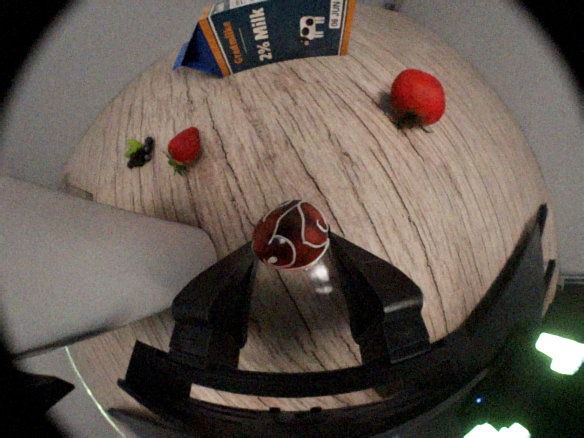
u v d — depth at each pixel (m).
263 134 0.156
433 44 0.190
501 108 0.158
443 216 0.136
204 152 0.158
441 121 0.152
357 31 0.190
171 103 0.177
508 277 0.116
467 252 0.129
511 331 0.078
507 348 0.069
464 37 0.135
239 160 0.154
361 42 0.182
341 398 0.114
